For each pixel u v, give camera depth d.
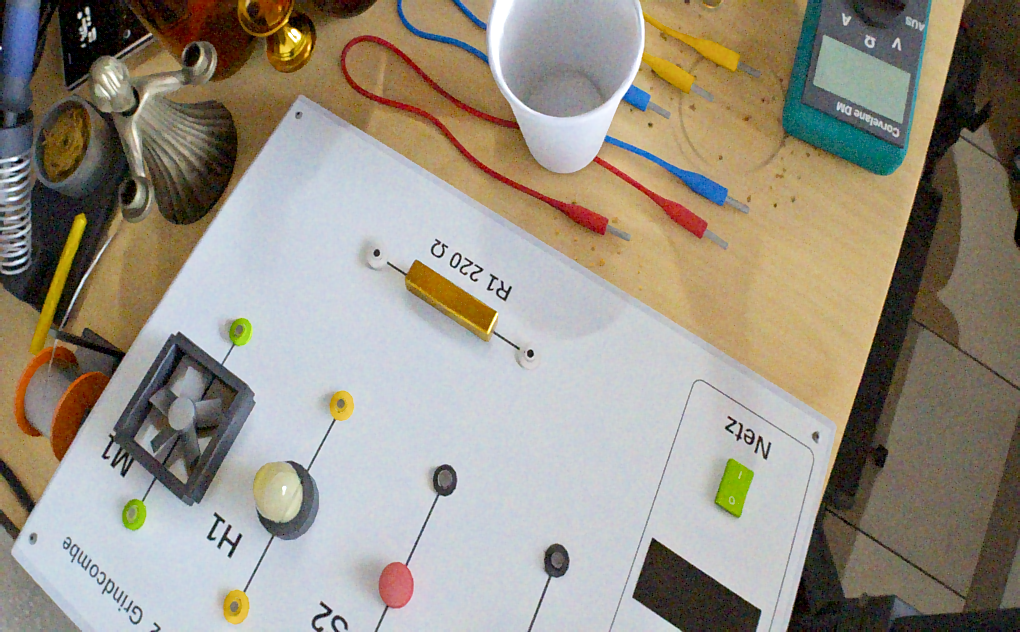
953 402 1.118
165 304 0.370
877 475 1.113
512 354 0.365
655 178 0.422
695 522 0.333
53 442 0.369
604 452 0.346
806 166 0.413
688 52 0.435
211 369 0.343
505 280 0.381
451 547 0.326
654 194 0.413
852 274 0.397
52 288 0.435
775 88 0.424
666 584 0.321
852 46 0.390
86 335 0.440
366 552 0.324
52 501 0.327
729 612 0.317
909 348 1.144
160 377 0.346
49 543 0.319
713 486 0.340
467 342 0.367
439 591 0.319
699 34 0.437
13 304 0.461
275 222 0.392
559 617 0.316
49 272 0.448
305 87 0.463
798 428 0.353
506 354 0.364
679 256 0.412
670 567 0.324
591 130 0.358
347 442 0.344
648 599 0.319
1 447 0.442
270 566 0.320
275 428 0.346
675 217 0.408
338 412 0.350
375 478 0.338
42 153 0.448
